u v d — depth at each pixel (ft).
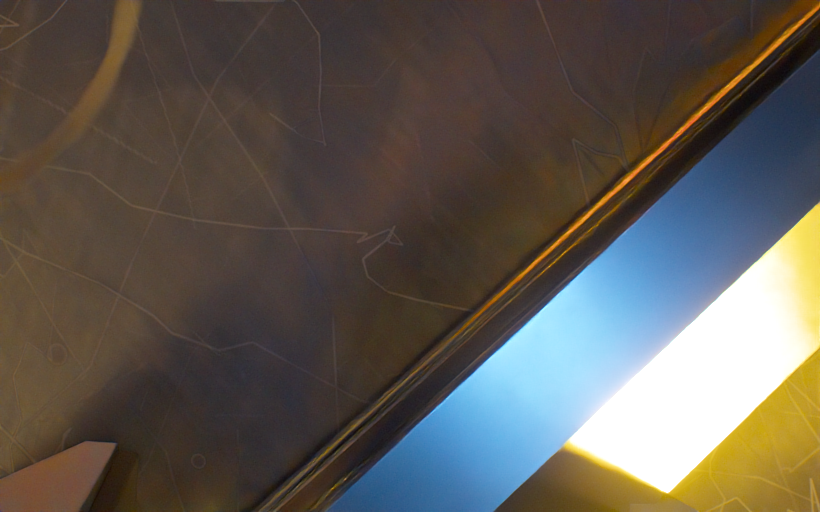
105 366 0.775
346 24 0.726
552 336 0.605
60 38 0.751
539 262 0.674
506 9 0.712
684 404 0.604
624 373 0.599
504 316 0.716
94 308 0.771
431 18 0.719
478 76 0.720
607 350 0.602
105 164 0.758
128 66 0.748
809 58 0.623
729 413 0.608
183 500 0.780
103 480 0.598
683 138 0.661
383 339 0.748
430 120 0.727
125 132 0.753
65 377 0.780
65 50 0.752
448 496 0.595
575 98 0.714
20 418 0.788
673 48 0.703
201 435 0.772
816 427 0.720
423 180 0.732
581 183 0.720
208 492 0.777
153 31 0.743
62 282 0.772
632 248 0.610
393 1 0.721
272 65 0.735
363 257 0.743
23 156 0.764
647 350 0.600
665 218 0.611
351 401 0.756
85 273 0.769
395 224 0.738
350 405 0.757
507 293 0.678
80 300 0.772
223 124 0.744
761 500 0.730
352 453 0.732
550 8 0.709
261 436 0.767
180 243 0.758
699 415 0.606
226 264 0.756
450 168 0.729
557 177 0.721
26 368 0.783
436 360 0.685
